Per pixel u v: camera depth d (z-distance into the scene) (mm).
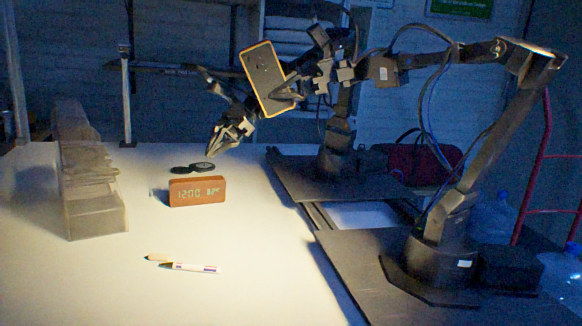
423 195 2386
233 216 1034
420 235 751
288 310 710
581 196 2119
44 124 1976
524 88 585
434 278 712
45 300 681
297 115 1991
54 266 772
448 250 707
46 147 1411
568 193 2192
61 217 953
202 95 2235
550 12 2311
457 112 2626
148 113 2205
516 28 2517
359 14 2041
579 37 2137
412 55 728
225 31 2147
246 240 926
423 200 2561
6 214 944
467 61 635
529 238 2441
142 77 2134
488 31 2478
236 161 1443
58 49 2004
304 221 1042
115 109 2163
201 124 2291
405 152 2327
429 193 2390
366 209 1146
